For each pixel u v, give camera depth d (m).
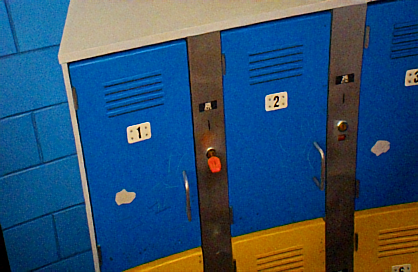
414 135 1.053
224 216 1.036
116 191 0.944
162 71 0.864
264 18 0.869
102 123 0.877
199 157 0.963
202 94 0.907
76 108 0.845
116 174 0.928
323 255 1.136
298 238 1.102
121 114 0.879
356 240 1.131
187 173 0.969
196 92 0.902
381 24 0.929
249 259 1.094
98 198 0.939
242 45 0.882
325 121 0.994
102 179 0.925
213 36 0.862
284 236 1.092
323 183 0.999
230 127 0.949
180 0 0.986
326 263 1.150
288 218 1.075
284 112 0.964
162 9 0.948
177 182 0.971
